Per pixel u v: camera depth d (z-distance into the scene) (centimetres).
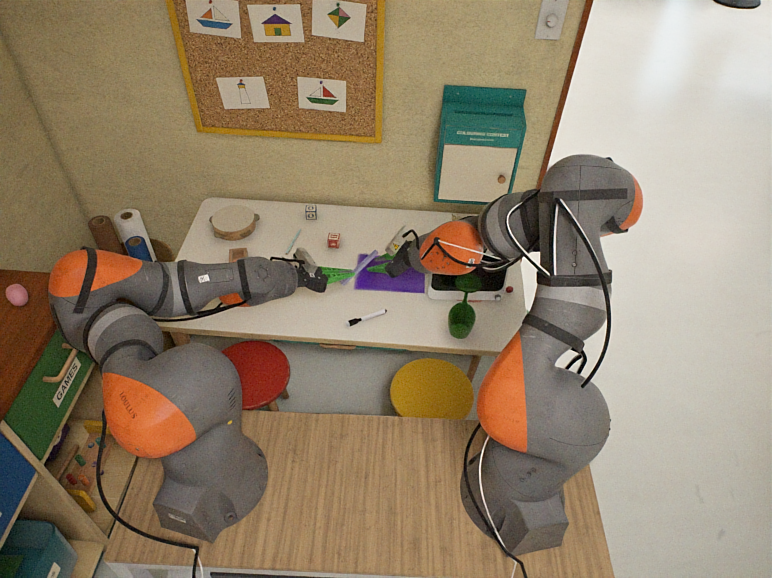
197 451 115.6
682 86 389.3
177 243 233.5
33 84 186.1
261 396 181.2
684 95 380.8
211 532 123.8
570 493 134.7
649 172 320.1
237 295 147.2
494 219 121.5
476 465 129.4
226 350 193.3
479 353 167.9
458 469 138.3
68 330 126.6
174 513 117.2
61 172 208.8
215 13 163.9
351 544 125.8
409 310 176.4
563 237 102.9
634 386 222.6
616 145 338.1
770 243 281.4
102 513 176.1
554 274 105.0
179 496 116.8
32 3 167.1
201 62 175.0
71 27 171.4
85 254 126.5
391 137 190.2
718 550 181.1
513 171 181.0
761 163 328.4
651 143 340.3
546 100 176.6
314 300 178.4
